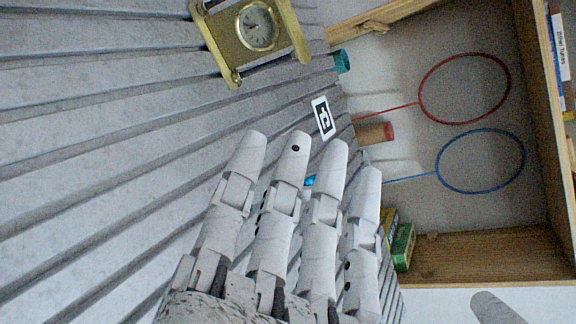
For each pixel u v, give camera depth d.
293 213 0.137
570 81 0.739
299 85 0.595
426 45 1.039
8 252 0.200
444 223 1.180
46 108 0.244
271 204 0.134
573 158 0.819
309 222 0.141
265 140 0.147
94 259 0.243
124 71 0.294
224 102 0.425
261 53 0.393
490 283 0.878
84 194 0.257
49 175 0.227
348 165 0.737
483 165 1.049
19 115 0.229
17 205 0.208
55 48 0.246
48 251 0.218
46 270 0.226
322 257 0.129
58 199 0.230
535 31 0.699
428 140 1.120
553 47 0.731
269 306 0.105
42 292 0.211
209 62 0.395
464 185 1.079
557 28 0.715
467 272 0.945
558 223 0.898
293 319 0.099
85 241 0.251
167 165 0.316
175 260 0.304
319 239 0.134
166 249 0.298
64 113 0.243
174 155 0.341
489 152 1.054
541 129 0.867
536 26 0.685
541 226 1.041
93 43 0.273
